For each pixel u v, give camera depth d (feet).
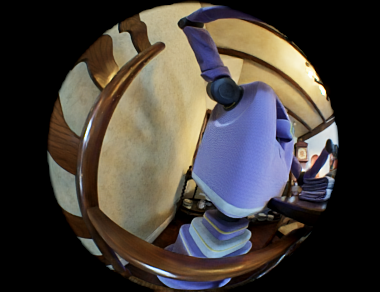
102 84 0.171
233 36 1.290
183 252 0.784
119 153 0.755
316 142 2.086
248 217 3.343
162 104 1.275
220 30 1.173
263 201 0.558
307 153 2.999
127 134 0.816
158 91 1.076
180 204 3.131
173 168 2.412
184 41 0.948
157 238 1.802
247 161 0.560
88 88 0.225
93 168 0.185
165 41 0.624
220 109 1.223
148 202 1.441
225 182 0.659
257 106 0.575
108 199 0.596
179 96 1.709
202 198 4.981
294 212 0.226
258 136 0.542
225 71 0.673
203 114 4.768
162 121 1.420
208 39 0.433
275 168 0.575
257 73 2.645
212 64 0.646
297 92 1.809
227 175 0.667
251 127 0.593
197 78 2.373
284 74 1.556
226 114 1.032
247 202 0.506
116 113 0.607
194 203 3.880
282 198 0.560
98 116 0.189
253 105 0.605
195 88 2.477
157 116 1.254
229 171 0.663
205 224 1.101
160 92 1.124
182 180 3.702
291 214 0.246
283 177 0.699
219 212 1.107
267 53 1.270
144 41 0.226
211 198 0.755
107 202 0.573
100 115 0.196
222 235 0.766
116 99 0.251
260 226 2.998
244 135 0.633
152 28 0.277
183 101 1.966
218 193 0.688
